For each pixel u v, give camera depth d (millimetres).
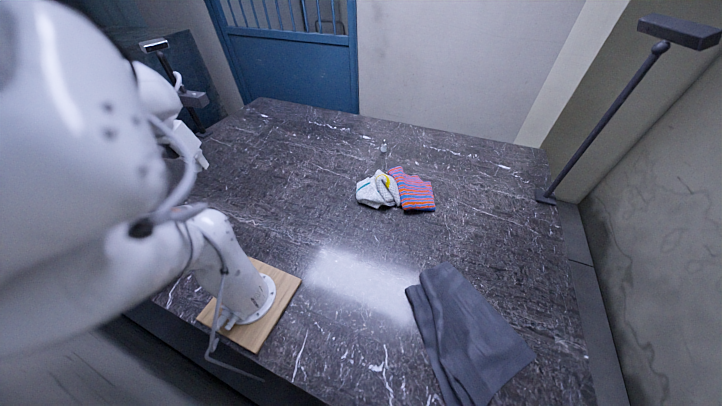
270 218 793
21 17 133
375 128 1192
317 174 949
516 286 620
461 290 613
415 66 1165
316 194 870
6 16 136
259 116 1300
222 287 408
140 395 501
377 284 630
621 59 1275
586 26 847
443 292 601
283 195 868
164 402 538
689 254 1014
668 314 1026
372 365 505
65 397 347
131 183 132
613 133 1509
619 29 1207
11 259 119
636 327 1148
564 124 1585
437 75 1152
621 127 1472
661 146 1306
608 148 1575
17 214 107
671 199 1164
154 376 671
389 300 600
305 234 746
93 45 163
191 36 1418
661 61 1221
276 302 590
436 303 561
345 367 503
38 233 116
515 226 755
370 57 1221
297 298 607
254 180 929
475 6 931
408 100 1294
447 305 574
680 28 454
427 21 1025
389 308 586
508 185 888
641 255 1235
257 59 1522
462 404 435
